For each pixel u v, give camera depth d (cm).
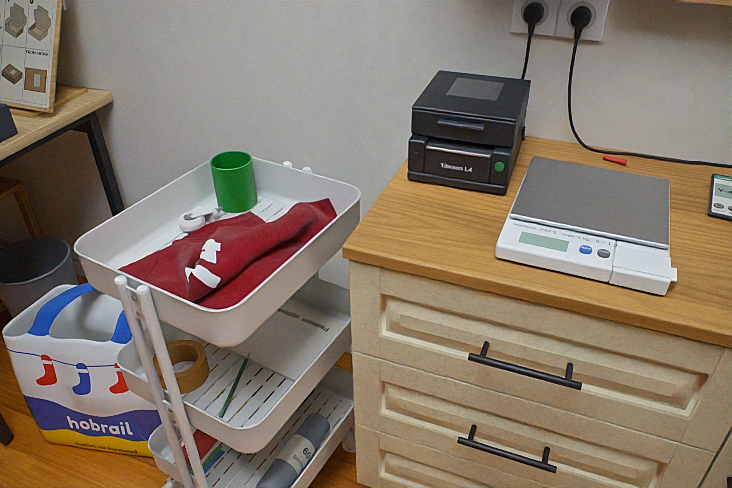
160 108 158.2
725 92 105.8
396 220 98.2
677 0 95.3
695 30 102.2
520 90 107.1
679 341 79.8
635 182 99.6
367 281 95.4
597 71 112.0
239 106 148.1
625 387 88.1
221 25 137.1
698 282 84.2
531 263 86.7
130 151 171.7
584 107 116.6
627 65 109.5
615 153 116.3
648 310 79.6
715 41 102.0
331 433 129.8
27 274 190.9
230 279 97.4
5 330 141.1
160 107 158.0
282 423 107.8
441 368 100.2
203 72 146.4
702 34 102.1
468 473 113.6
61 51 160.2
